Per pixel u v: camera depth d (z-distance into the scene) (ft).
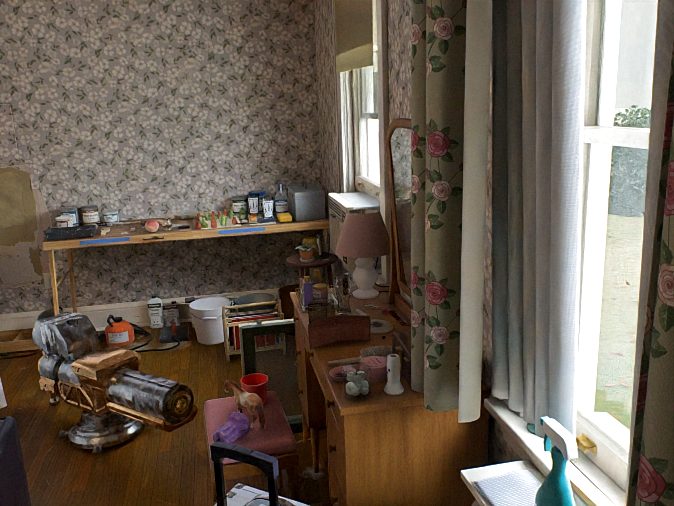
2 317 14.364
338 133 12.327
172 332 14.082
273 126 14.662
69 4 13.236
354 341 7.219
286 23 14.196
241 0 13.895
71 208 13.731
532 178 4.457
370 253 8.362
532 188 4.475
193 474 8.940
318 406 8.501
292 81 14.514
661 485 2.423
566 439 3.808
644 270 3.272
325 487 8.528
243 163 14.718
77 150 13.926
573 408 4.334
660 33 2.960
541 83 4.113
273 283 15.533
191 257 14.979
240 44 14.102
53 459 9.452
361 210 8.837
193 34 13.858
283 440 6.984
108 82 13.735
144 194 14.430
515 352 5.021
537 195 4.322
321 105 14.295
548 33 4.014
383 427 5.844
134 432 9.820
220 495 4.508
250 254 15.250
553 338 4.300
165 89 14.003
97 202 14.264
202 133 14.378
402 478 6.014
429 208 4.797
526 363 4.842
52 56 13.398
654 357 2.370
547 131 4.165
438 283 4.895
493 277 5.152
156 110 14.066
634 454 2.834
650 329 2.693
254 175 14.833
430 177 4.734
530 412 4.921
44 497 8.533
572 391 4.307
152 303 14.684
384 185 9.189
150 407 8.733
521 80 4.479
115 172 14.193
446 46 4.472
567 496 3.887
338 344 7.149
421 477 6.054
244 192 14.878
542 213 4.316
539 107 4.162
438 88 4.548
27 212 14.013
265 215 13.689
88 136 13.906
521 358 5.016
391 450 5.918
